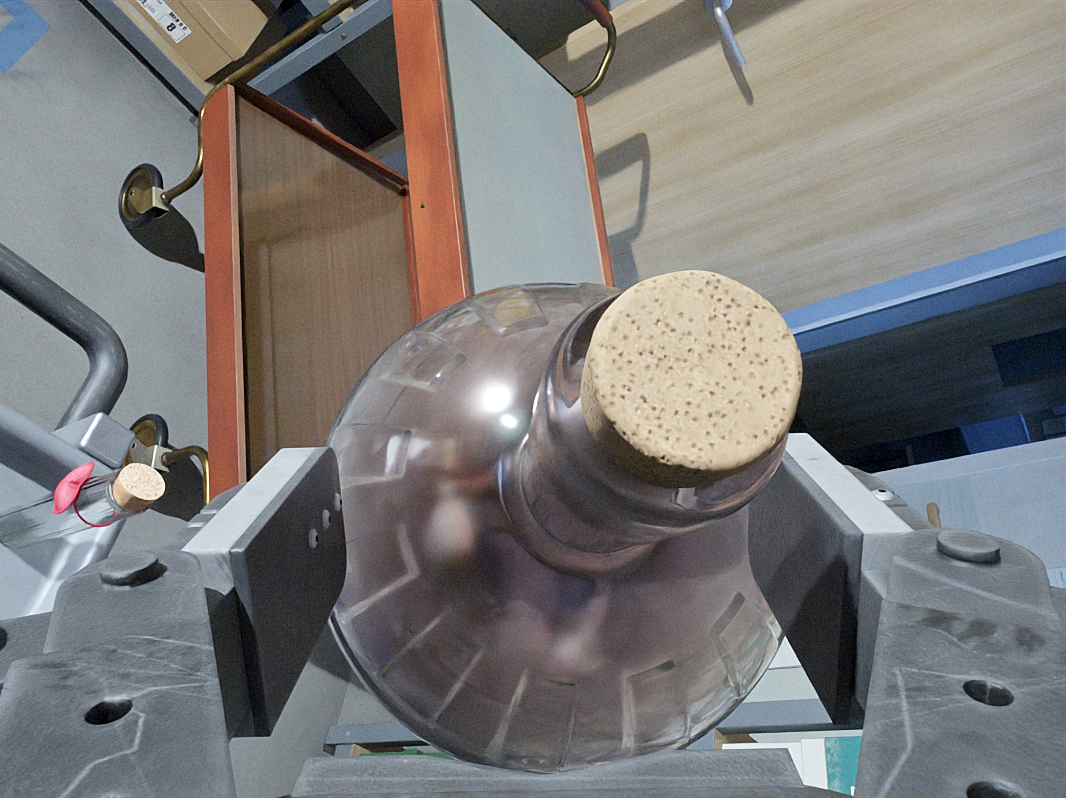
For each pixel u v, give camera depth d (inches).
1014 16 59.65
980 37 61.15
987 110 65.42
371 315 60.57
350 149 62.23
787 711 44.42
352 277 59.82
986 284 150.01
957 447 184.32
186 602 2.72
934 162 69.65
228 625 3.18
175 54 62.74
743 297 2.68
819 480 3.71
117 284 57.15
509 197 46.71
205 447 59.91
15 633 2.95
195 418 59.80
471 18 48.32
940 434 196.26
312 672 63.00
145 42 61.23
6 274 18.21
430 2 43.81
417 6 44.33
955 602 2.53
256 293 51.55
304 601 3.96
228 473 46.92
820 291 82.60
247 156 53.88
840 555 3.23
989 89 64.08
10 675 1.98
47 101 56.11
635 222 79.34
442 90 42.30
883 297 84.32
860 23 61.66
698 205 76.69
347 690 65.48
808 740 43.78
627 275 84.81
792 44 63.66
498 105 48.47
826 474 3.78
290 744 59.71
